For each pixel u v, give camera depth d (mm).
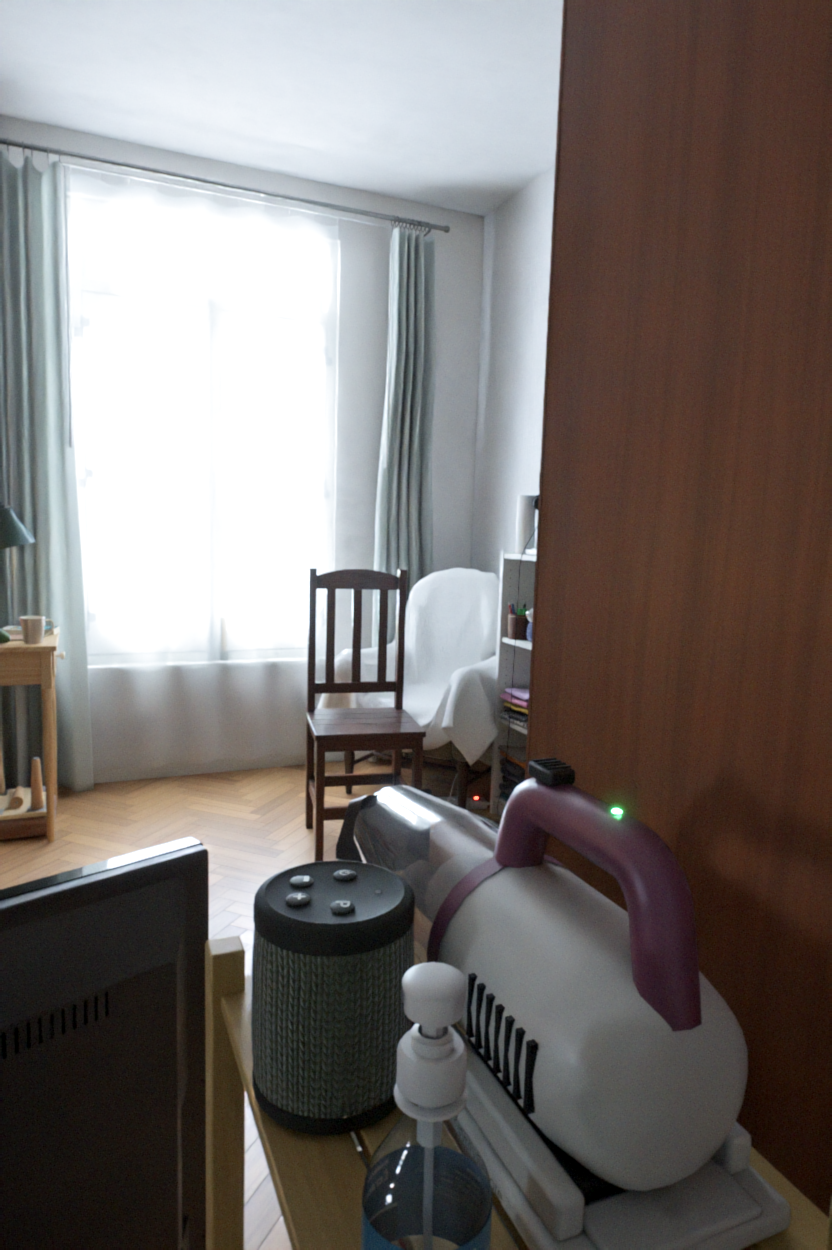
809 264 342
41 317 3058
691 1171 291
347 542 3726
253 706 3562
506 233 3605
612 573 473
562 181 512
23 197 2962
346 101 2808
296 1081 338
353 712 2911
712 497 397
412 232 3475
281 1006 337
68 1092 875
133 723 3396
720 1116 291
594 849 310
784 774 360
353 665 2933
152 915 958
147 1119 950
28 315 2955
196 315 3366
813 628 344
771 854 368
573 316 504
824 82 334
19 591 3056
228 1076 452
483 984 332
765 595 368
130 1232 950
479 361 3870
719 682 395
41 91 2805
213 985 442
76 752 3215
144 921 949
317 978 331
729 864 392
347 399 3640
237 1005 436
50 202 2955
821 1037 345
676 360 419
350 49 2503
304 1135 345
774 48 357
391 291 3514
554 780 348
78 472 3175
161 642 3390
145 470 3383
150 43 2504
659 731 437
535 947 322
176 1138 982
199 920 1026
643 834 299
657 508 435
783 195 354
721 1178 305
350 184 3485
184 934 998
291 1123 342
